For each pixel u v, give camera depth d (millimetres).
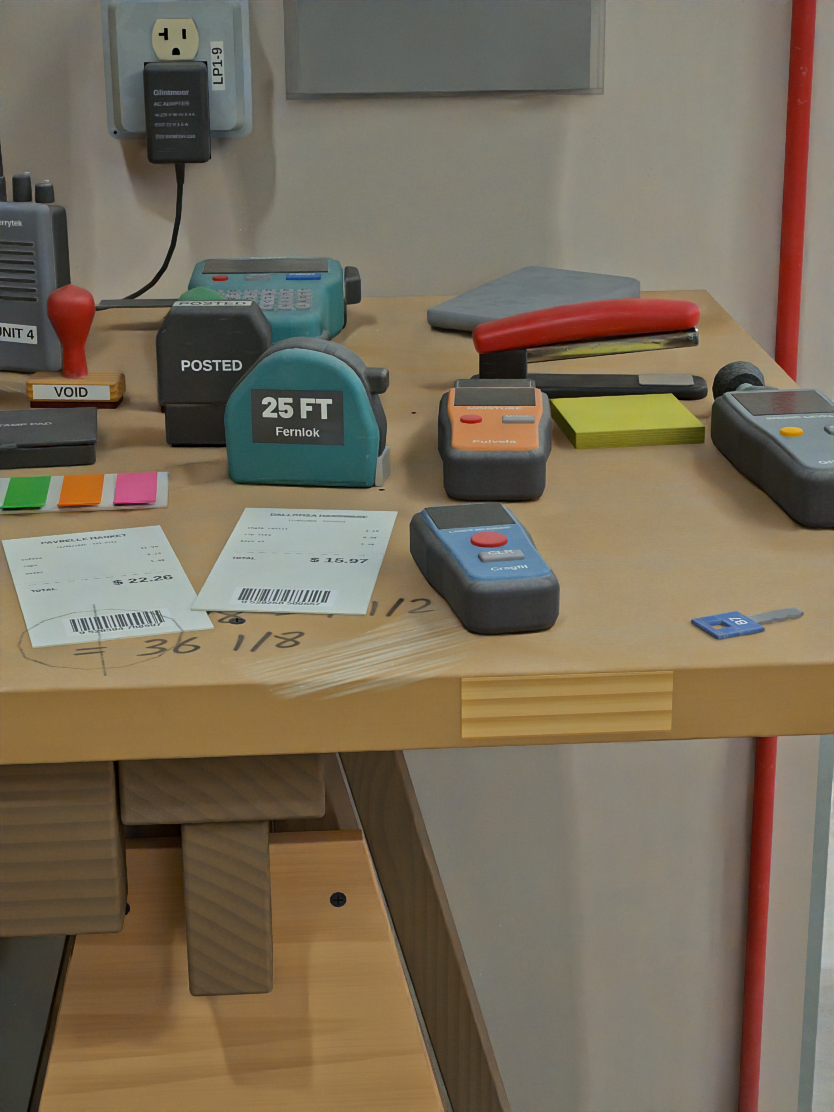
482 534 948
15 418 1195
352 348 1418
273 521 1058
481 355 1284
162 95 1429
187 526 1055
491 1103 1632
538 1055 1810
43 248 1324
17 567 996
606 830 1742
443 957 1586
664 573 982
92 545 1026
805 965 1798
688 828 1746
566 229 1573
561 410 1223
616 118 1548
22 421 1188
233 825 904
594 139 1552
